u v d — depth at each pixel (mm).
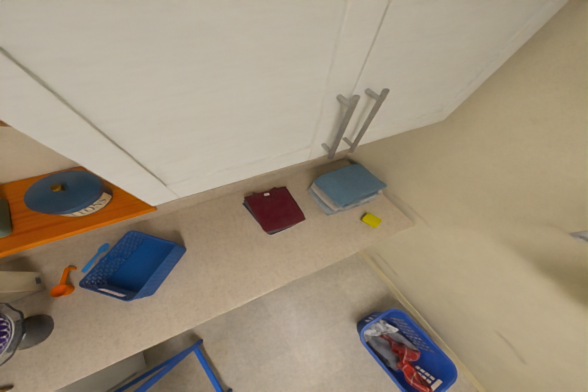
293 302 1568
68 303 718
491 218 699
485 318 973
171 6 163
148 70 196
